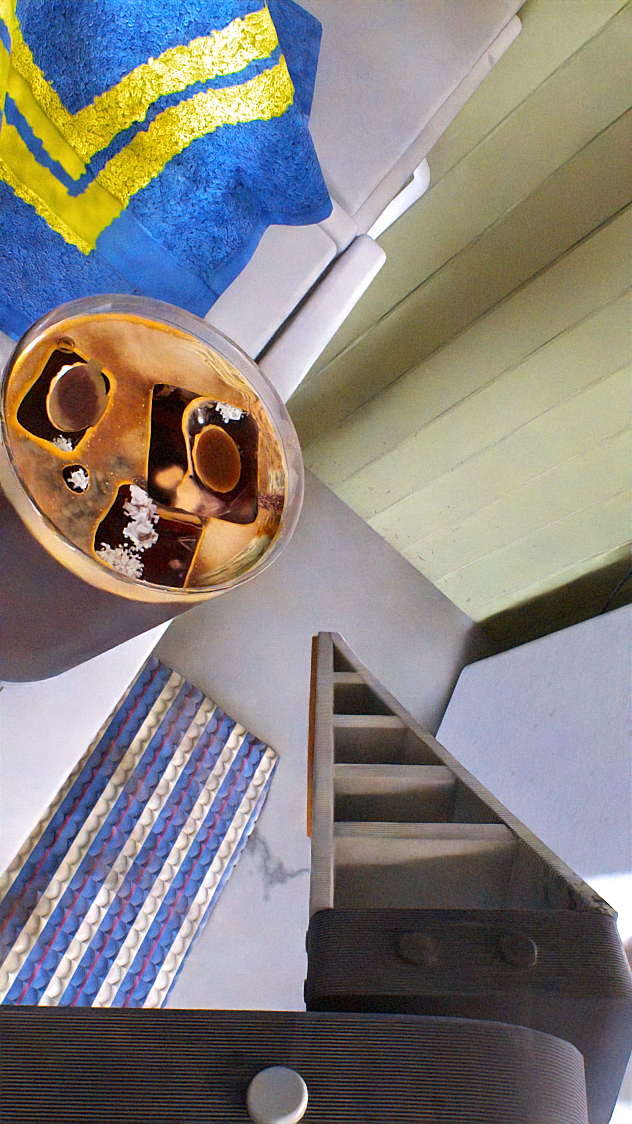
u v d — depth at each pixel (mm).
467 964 109
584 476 1490
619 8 1020
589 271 1248
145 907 1266
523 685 1520
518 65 1102
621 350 1311
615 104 1091
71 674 337
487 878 131
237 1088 87
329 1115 86
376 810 142
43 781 317
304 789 1485
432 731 1684
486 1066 91
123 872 1265
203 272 429
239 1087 88
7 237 380
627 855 1094
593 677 1388
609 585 1635
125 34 370
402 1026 94
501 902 133
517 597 1746
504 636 1839
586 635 1479
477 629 1842
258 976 1334
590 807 1200
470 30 691
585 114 1111
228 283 434
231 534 247
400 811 142
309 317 483
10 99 370
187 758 1378
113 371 244
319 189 429
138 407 245
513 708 1496
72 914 1207
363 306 1426
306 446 1683
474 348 1402
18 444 221
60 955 1182
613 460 1447
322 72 563
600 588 1648
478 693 1612
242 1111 86
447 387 1472
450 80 649
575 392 1388
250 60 378
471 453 1547
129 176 409
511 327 1353
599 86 1084
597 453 1449
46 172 391
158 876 1292
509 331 1359
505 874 131
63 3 353
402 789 140
